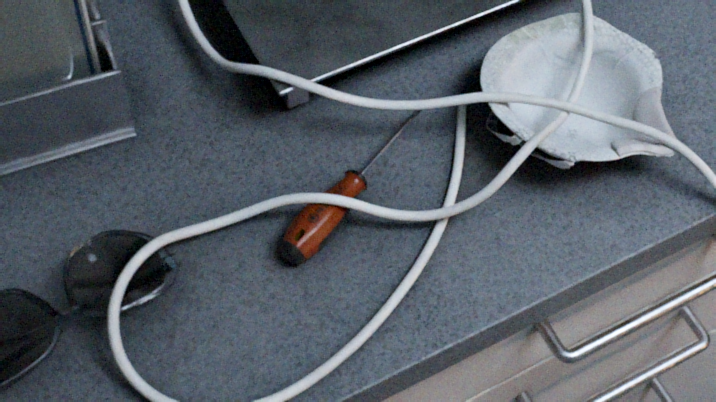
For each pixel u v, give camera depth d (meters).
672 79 0.980
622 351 1.092
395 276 0.855
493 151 0.924
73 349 0.804
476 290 0.855
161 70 0.941
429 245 0.864
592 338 0.929
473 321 0.840
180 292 0.834
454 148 0.923
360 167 0.905
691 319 1.086
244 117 0.922
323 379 0.807
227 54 0.955
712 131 0.953
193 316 0.825
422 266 0.856
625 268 0.891
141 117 0.914
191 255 0.851
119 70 0.851
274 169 0.898
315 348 0.819
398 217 0.861
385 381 0.812
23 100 0.832
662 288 1.027
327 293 0.843
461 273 0.861
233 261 0.851
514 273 0.865
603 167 0.924
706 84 0.980
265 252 0.857
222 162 0.897
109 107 0.873
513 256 0.873
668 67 0.987
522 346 0.956
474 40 0.985
